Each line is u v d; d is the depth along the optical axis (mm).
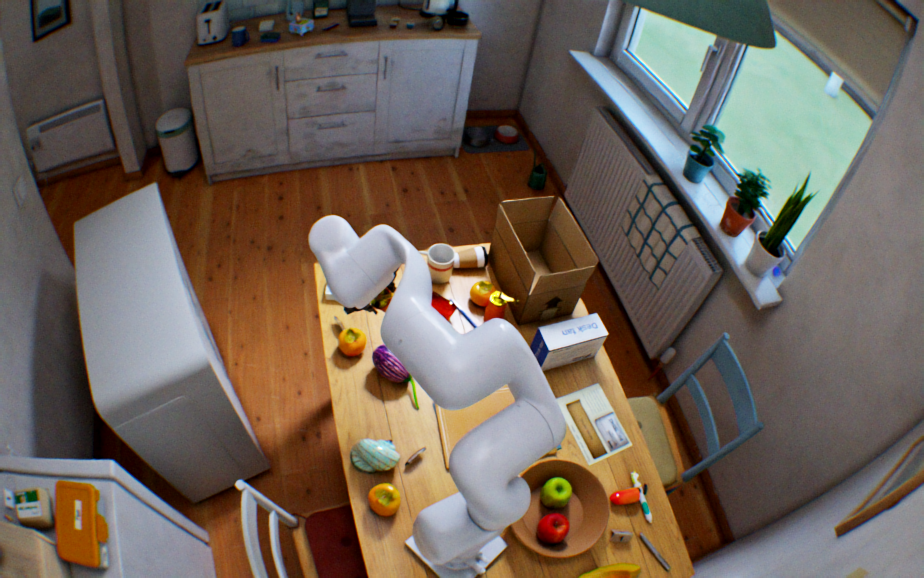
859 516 459
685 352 2131
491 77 3271
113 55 2005
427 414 1291
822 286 1336
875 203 1061
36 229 1320
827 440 1313
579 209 2739
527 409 655
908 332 968
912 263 938
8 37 1506
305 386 2075
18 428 1007
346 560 1237
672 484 1532
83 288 1179
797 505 1429
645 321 2258
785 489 1505
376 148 2916
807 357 1424
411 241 2670
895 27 798
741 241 1680
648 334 2253
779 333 1559
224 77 2233
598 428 1325
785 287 1512
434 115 2853
